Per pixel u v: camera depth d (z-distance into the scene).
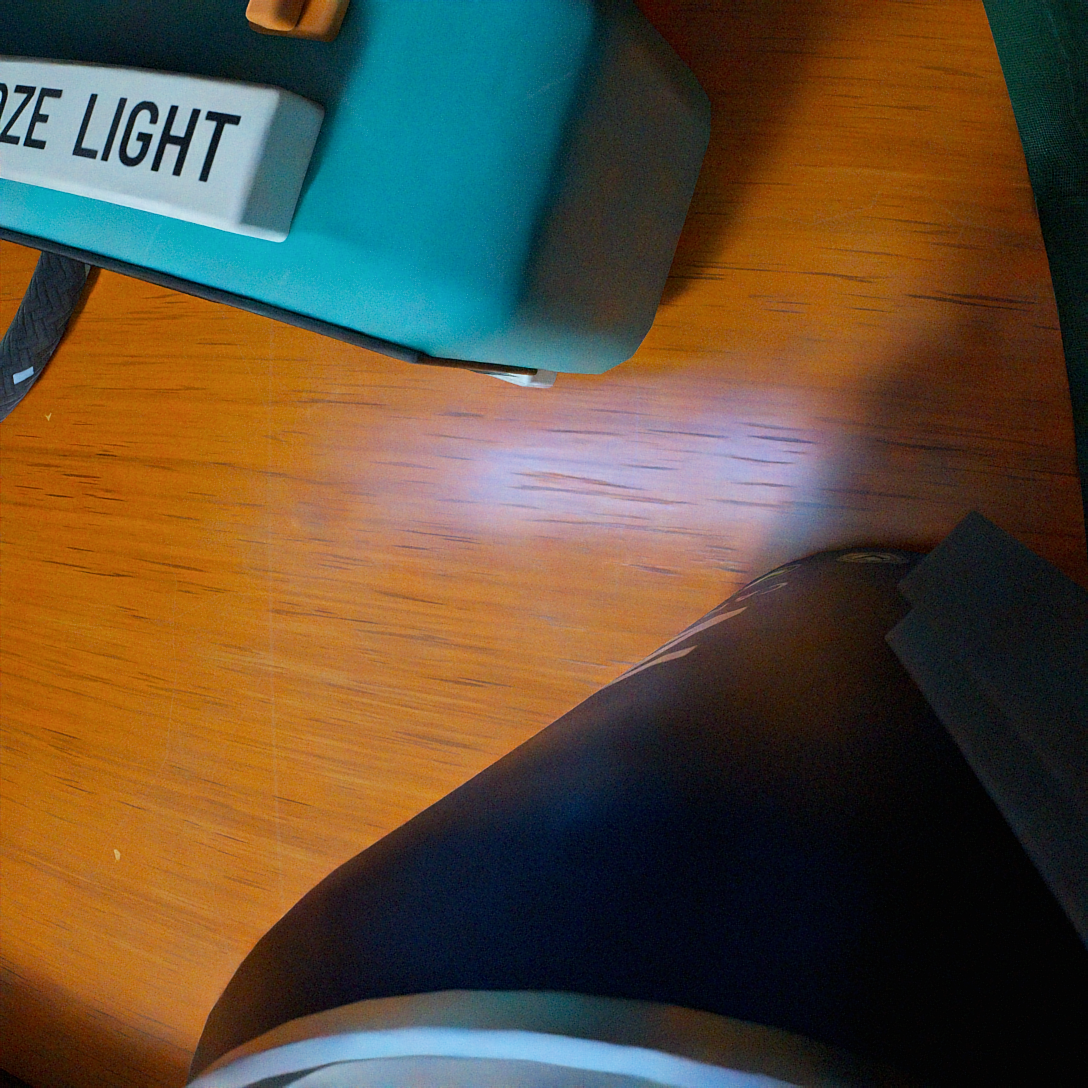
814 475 0.149
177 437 0.184
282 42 0.101
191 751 0.190
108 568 0.193
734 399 0.152
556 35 0.095
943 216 0.139
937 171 0.138
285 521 0.178
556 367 0.130
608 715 0.066
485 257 0.099
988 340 0.139
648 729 0.059
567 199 0.104
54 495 0.196
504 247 0.099
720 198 0.149
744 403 0.151
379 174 0.099
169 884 0.196
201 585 0.185
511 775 0.056
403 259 0.099
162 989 0.200
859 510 0.147
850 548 0.140
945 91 0.137
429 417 0.167
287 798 0.183
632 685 0.076
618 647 0.161
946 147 0.138
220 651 0.185
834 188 0.144
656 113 0.117
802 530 0.150
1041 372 0.137
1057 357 0.136
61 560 0.197
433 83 0.096
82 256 0.119
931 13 0.136
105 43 0.109
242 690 0.184
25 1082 0.223
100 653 0.195
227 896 0.191
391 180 0.098
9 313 0.197
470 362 0.117
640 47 0.107
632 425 0.157
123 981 0.204
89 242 0.116
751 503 0.152
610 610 0.161
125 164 0.099
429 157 0.097
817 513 0.149
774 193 0.147
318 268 0.103
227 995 0.052
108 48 0.109
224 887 0.191
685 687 0.068
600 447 0.159
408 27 0.096
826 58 0.142
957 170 0.137
